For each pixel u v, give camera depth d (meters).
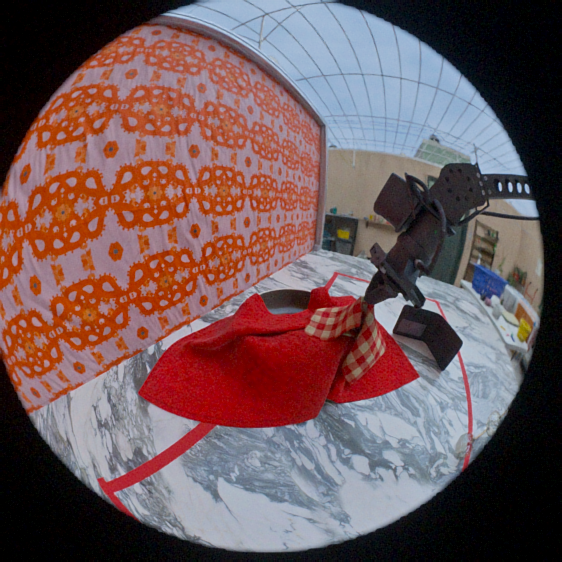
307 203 0.836
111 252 0.211
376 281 0.226
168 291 0.333
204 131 0.281
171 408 0.189
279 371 0.230
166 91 0.161
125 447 0.092
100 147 0.127
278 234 0.665
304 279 0.668
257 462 0.131
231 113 0.311
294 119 0.539
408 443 0.103
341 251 3.003
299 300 0.456
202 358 0.301
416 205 0.155
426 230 0.150
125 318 0.252
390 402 0.192
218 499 0.066
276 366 0.233
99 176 0.151
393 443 0.117
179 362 0.283
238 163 0.397
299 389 0.214
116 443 0.089
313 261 0.873
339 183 2.885
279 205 0.619
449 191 0.103
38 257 0.083
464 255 1.687
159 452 0.113
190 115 0.235
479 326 0.272
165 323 0.339
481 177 0.055
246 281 0.567
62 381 0.103
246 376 0.255
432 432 0.094
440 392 0.161
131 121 0.148
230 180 0.396
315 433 0.172
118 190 0.190
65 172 0.090
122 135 0.150
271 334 0.304
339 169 2.775
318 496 0.070
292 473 0.113
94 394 0.148
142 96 0.131
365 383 0.242
